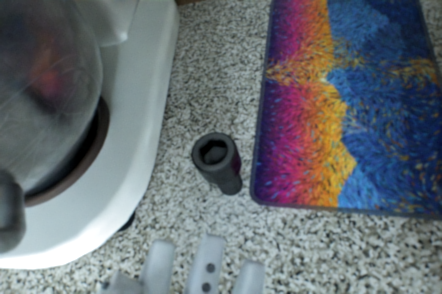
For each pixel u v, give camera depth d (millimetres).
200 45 313
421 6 260
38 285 216
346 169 200
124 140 224
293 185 204
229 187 196
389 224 176
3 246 112
